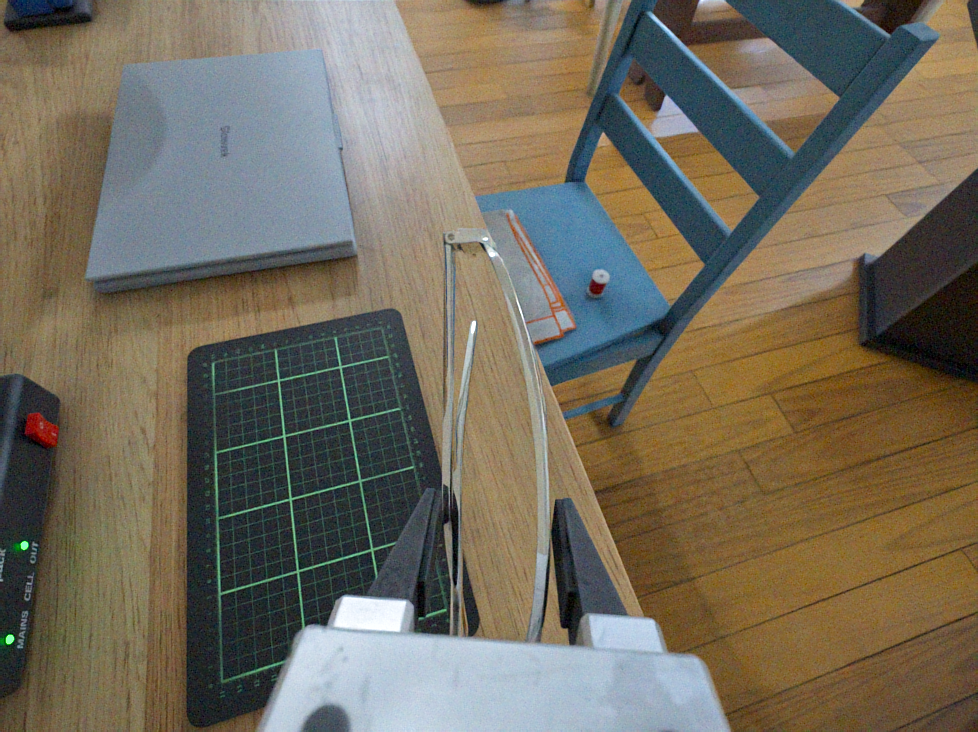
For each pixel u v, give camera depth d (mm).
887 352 1367
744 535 1099
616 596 105
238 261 445
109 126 553
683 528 1100
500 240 870
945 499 1166
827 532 1114
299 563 332
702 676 73
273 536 340
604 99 856
